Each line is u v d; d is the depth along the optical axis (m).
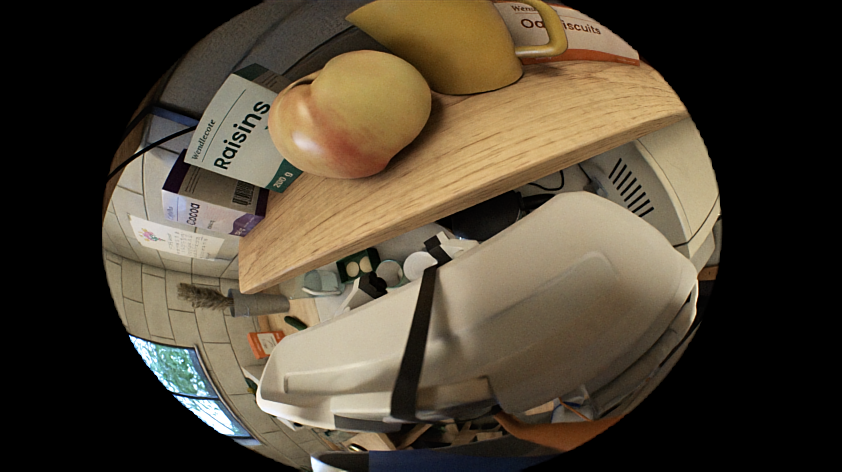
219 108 0.069
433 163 0.100
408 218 0.102
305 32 0.086
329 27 0.091
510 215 0.262
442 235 0.123
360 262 0.633
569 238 0.054
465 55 0.063
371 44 0.136
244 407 0.338
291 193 0.172
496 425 0.756
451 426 0.828
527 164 0.077
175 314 0.419
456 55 0.064
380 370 0.053
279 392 0.051
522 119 0.080
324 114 0.058
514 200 0.265
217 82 0.093
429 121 0.109
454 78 0.085
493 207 0.274
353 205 0.121
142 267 0.309
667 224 0.123
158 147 0.102
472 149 0.091
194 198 0.119
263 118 0.100
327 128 0.061
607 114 0.054
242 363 0.610
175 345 0.309
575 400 0.185
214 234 0.421
